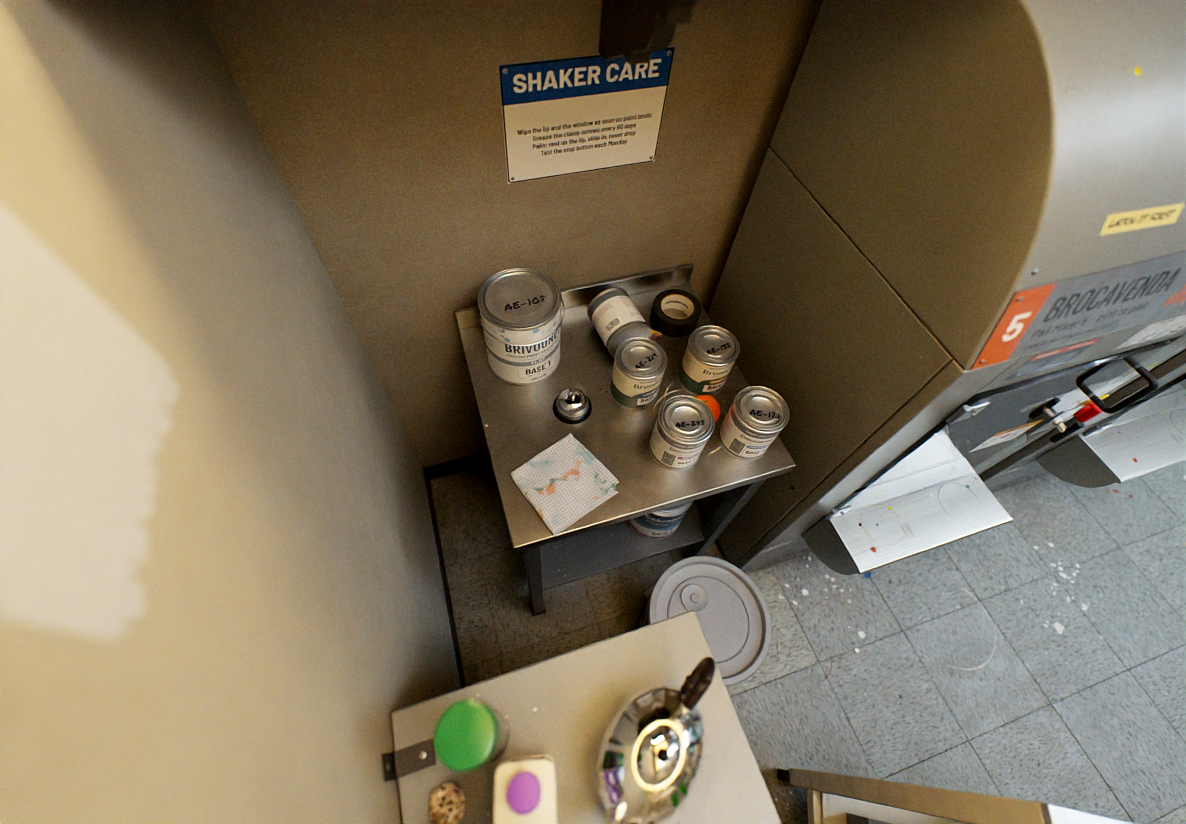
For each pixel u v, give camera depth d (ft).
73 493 0.895
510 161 3.129
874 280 2.803
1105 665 5.322
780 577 5.672
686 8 2.016
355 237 3.235
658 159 3.442
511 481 3.412
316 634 1.782
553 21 2.587
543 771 1.803
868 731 4.922
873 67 2.508
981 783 4.736
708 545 5.166
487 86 2.743
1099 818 2.158
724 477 3.490
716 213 4.007
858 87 2.615
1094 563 5.901
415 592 3.689
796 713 4.977
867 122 2.613
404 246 3.397
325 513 2.179
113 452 1.016
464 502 5.990
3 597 0.729
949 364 2.491
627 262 4.151
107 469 0.989
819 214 3.080
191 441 1.302
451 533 5.788
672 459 3.377
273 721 1.367
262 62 2.366
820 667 5.203
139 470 1.079
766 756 4.781
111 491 0.985
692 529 5.079
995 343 2.334
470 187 3.194
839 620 5.455
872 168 2.648
